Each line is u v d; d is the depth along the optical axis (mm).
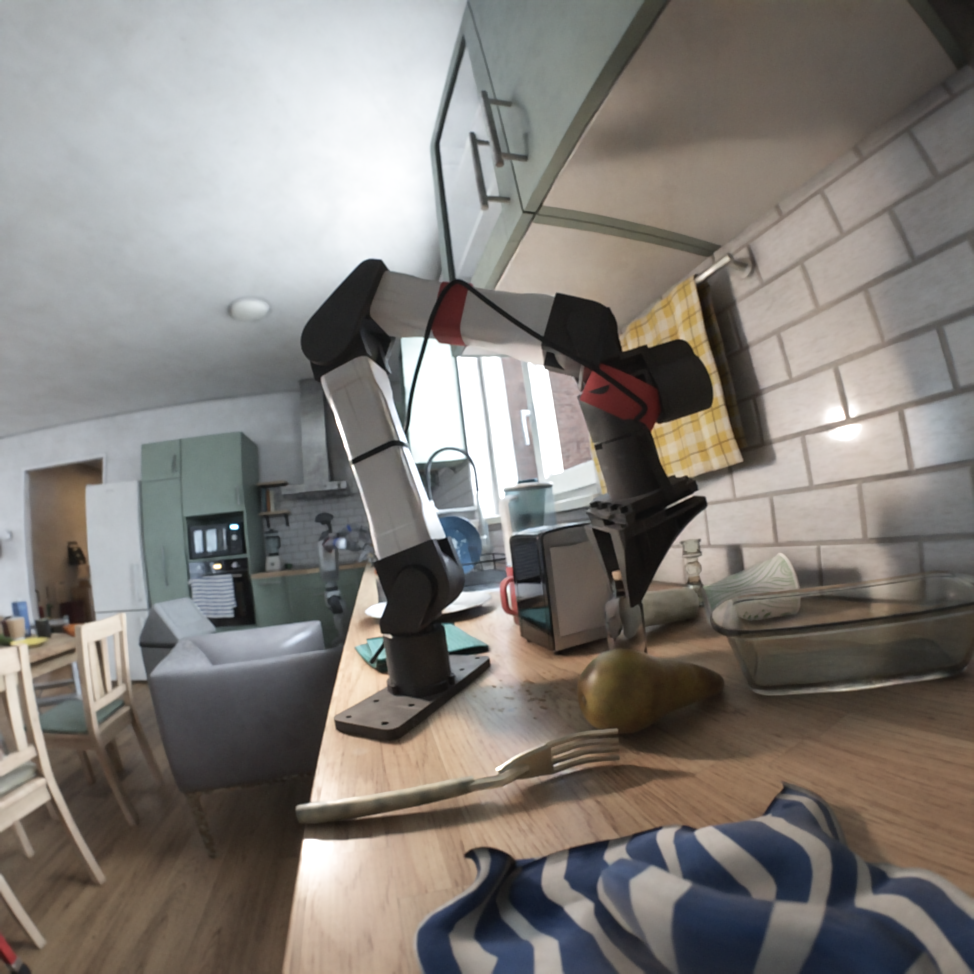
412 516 386
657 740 250
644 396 358
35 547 3650
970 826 73
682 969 67
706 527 694
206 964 540
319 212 1786
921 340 297
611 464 379
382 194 1754
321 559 2790
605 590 508
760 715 243
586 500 1047
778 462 529
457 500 2672
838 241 363
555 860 139
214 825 1188
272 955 631
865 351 372
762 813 149
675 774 205
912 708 174
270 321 2738
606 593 508
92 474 5184
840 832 111
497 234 573
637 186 427
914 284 287
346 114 1228
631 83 273
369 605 1059
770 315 498
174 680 1065
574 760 235
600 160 384
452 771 250
